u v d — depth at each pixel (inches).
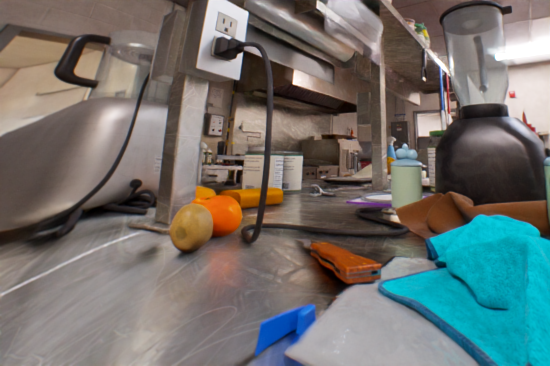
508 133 20.15
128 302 8.20
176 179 14.95
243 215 19.70
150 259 10.29
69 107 21.86
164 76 17.18
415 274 8.88
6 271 13.42
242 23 18.42
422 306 6.52
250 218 18.76
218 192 32.08
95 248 12.70
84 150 18.35
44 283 11.05
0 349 8.71
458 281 7.47
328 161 211.06
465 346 5.73
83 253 12.54
